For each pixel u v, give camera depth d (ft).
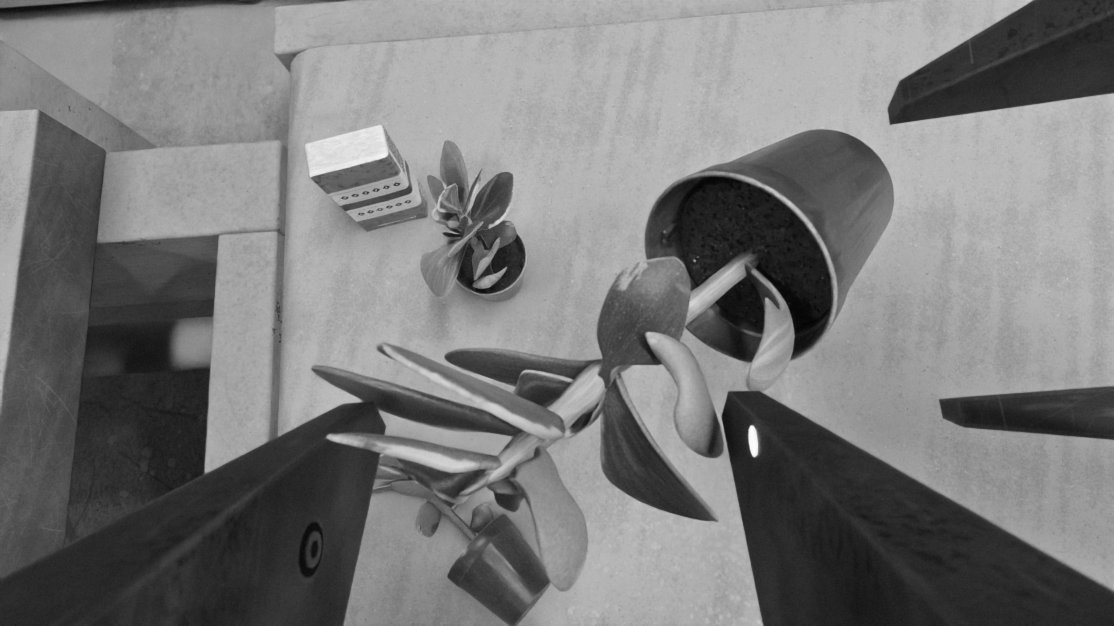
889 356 1.550
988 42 0.438
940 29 1.734
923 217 1.622
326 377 0.422
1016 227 1.607
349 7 1.890
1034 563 0.193
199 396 4.589
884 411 1.522
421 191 1.636
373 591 1.480
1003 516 1.462
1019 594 0.177
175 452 4.510
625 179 1.676
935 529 0.217
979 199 1.626
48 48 5.262
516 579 1.306
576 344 1.586
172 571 0.218
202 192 2.066
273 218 2.040
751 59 1.737
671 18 1.841
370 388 0.408
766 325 0.454
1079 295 1.564
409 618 1.464
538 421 0.346
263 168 2.076
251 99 5.089
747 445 0.373
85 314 1.971
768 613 0.341
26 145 1.825
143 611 0.204
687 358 0.423
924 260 1.598
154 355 3.028
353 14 1.884
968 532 0.214
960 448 1.498
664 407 1.545
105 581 0.202
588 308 1.605
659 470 0.471
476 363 0.510
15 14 5.345
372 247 1.663
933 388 1.530
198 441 4.520
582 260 1.633
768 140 1.684
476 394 0.312
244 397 1.916
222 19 5.259
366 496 0.407
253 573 0.270
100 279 2.442
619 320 0.421
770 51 1.740
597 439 1.534
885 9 1.753
